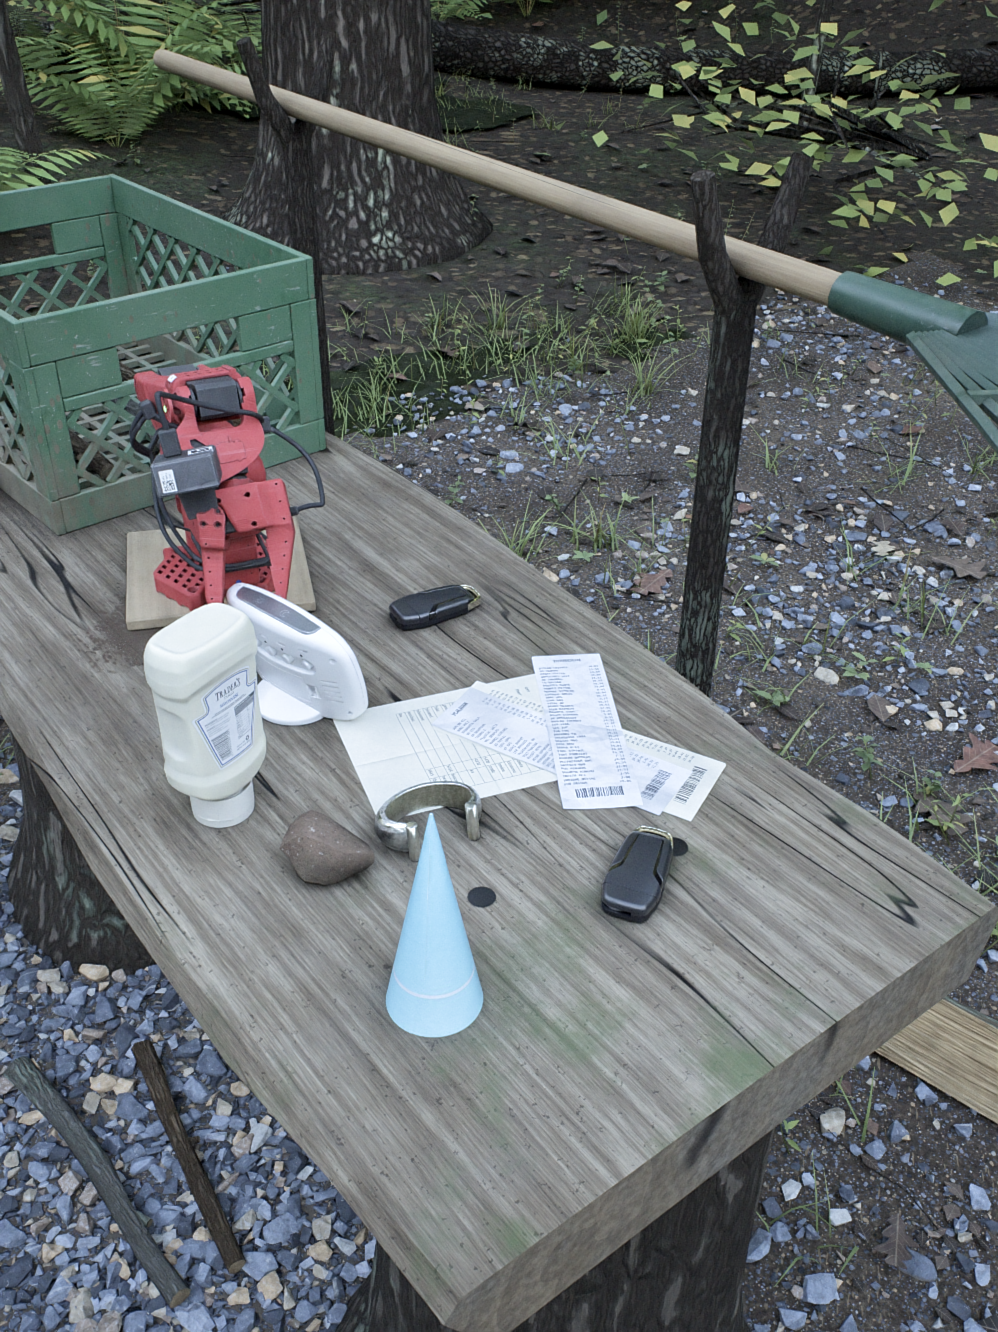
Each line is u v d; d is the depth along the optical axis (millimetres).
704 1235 848
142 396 992
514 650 1011
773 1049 692
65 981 1581
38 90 4673
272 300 1193
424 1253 592
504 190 1169
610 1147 640
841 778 1927
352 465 1285
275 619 882
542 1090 667
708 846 825
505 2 7050
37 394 1079
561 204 1109
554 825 839
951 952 774
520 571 1115
